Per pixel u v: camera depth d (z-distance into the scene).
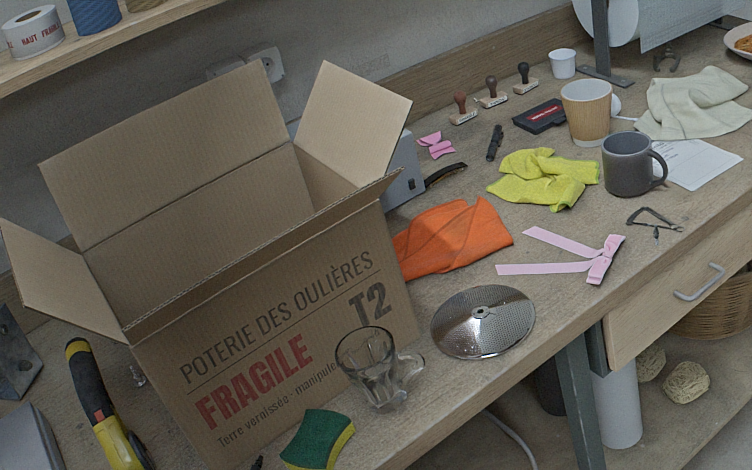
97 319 0.669
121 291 0.865
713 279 1.339
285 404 0.877
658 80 1.657
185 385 0.744
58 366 0.945
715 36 1.958
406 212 1.302
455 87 1.638
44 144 0.971
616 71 1.778
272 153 1.012
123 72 1.053
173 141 0.886
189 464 0.831
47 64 0.805
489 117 1.593
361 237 0.903
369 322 0.959
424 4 1.530
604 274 1.170
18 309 0.972
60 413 0.870
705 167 1.424
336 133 0.977
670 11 1.698
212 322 0.755
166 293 0.928
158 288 0.914
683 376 1.835
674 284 1.306
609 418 1.644
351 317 0.930
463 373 0.994
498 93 1.648
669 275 1.282
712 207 1.320
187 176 0.910
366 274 0.929
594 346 1.226
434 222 1.235
